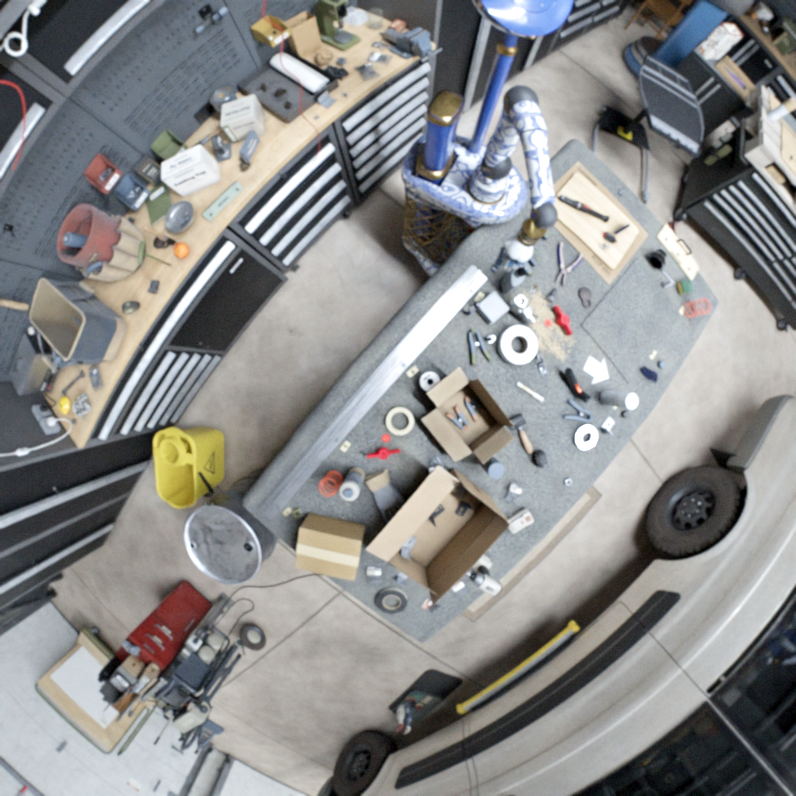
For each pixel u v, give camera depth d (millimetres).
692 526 1732
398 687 2412
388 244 2083
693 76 1234
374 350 1360
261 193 1230
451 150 1033
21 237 747
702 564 1422
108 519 2094
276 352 2161
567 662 1720
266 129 1125
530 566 2269
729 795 424
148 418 1779
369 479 1371
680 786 1103
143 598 2391
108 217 923
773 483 1273
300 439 1397
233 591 2344
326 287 2116
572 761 1088
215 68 904
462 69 1403
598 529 2241
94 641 2290
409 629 1480
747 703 667
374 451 1397
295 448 1401
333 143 1301
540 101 1936
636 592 1730
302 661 2401
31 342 1022
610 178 1257
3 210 605
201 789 2007
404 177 1178
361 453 1398
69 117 595
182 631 1893
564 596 2299
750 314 2047
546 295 1323
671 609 1398
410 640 2353
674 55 1420
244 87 1094
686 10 1329
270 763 2615
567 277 1313
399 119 1448
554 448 1383
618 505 2221
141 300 1202
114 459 1690
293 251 1838
